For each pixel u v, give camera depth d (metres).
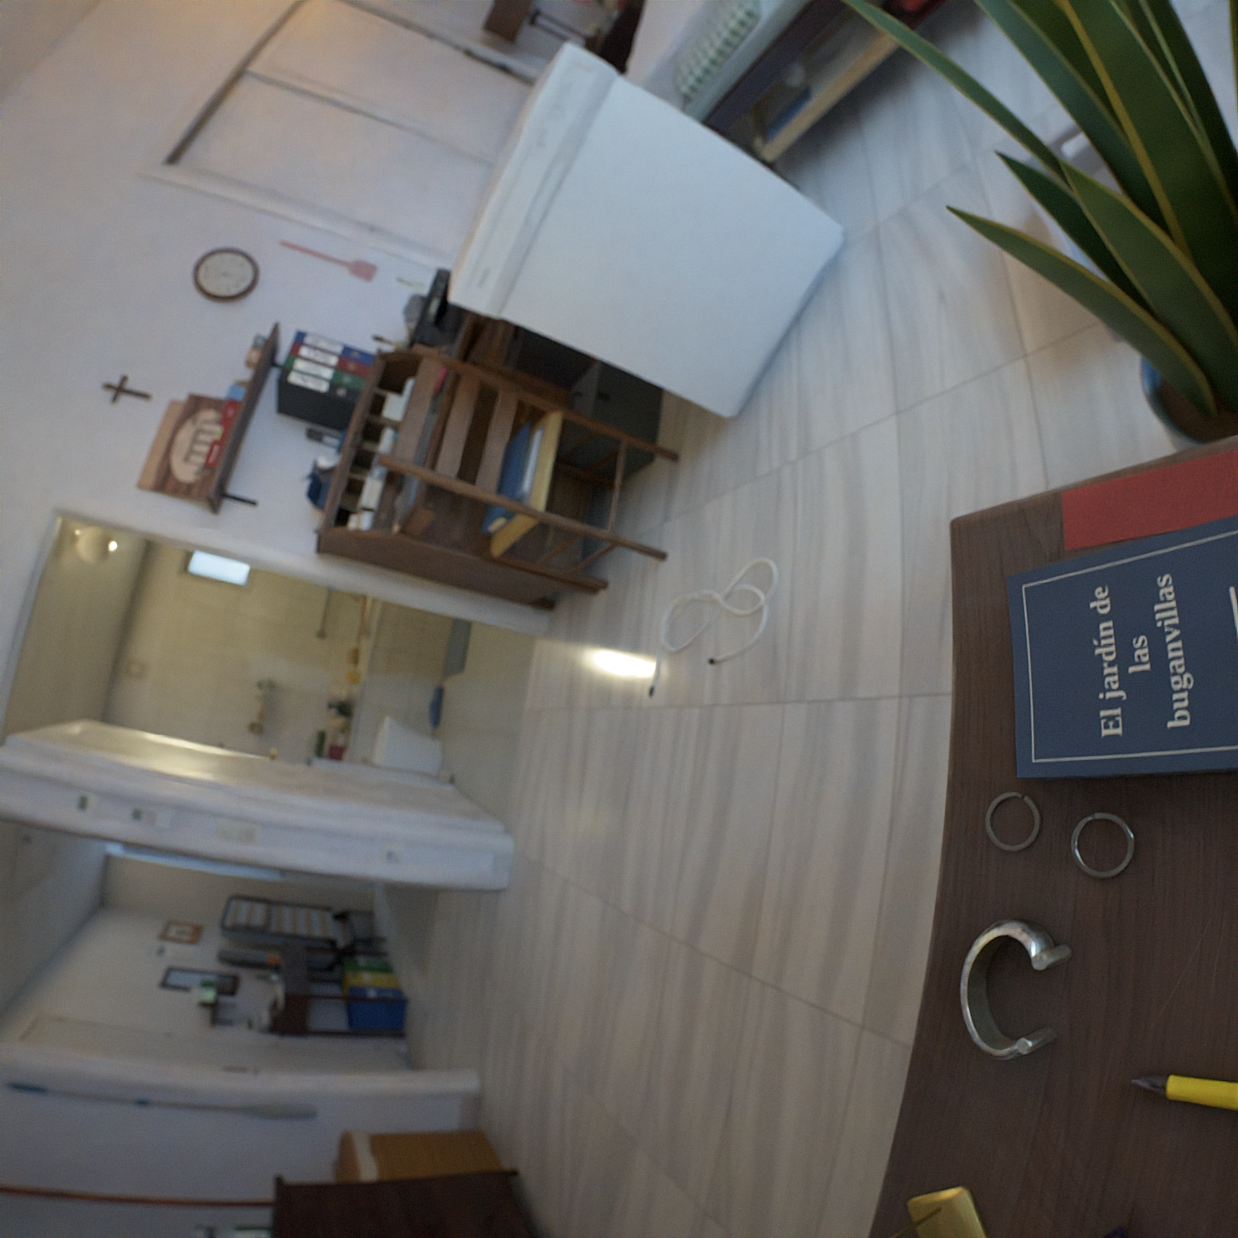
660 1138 1.198
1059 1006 0.225
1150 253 0.294
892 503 1.127
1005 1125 0.222
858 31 1.210
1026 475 0.871
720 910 1.276
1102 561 0.247
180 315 2.008
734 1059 1.098
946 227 1.093
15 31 1.410
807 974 1.018
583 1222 1.328
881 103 1.340
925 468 1.068
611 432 1.832
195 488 1.947
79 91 1.780
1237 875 0.176
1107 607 0.241
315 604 4.513
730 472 1.663
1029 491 0.862
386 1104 1.963
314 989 3.708
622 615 2.036
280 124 2.339
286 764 2.799
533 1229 1.526
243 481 2.089
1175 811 0.207
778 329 1.463
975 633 0.329
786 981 1.055
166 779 1.897
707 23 1.289
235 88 2.229
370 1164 1.645
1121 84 0.213
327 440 2.271
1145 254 0.297
